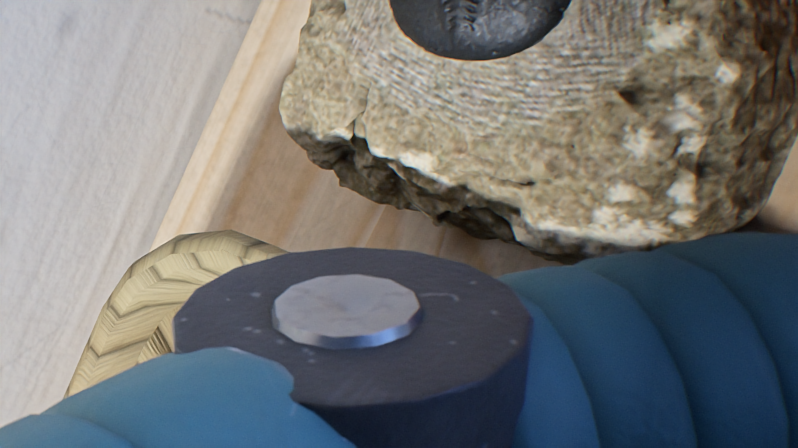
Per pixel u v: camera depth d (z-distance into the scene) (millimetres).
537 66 214
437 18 220
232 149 308
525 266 255
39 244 302
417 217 272
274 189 299
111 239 321
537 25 211
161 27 290
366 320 50
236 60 308
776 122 212
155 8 285
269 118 300
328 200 288
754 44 201
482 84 221
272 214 299
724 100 202
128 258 331
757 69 201
